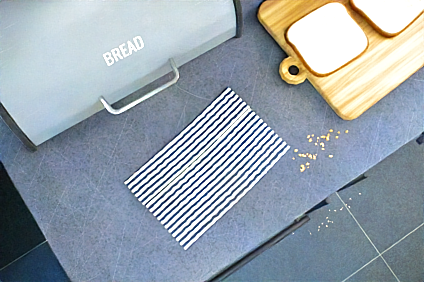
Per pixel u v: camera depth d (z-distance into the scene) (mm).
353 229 1742
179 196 826
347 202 1763
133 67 798
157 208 820
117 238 808
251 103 867
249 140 851
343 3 898
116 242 807
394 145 859
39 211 813
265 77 879
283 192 834
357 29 874
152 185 827
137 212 819
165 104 861
